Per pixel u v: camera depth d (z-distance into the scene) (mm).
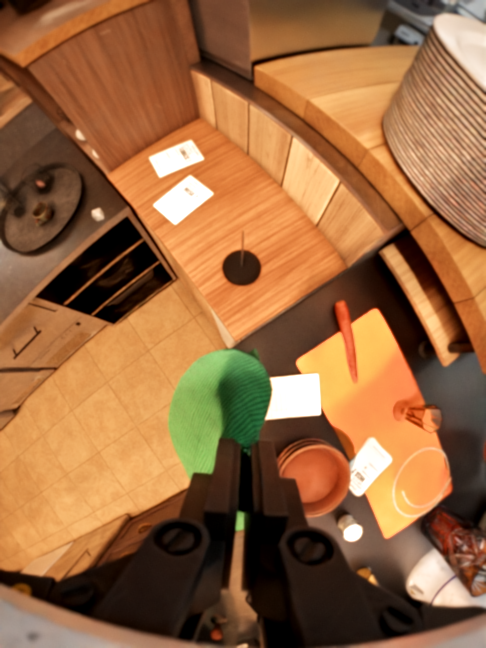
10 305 777
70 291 1007
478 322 267
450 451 491
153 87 340
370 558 556
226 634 778
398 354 491
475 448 475
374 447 520
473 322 278
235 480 66
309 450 503
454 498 499
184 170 508
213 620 761
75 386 1727
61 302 1018
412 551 534
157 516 1461
